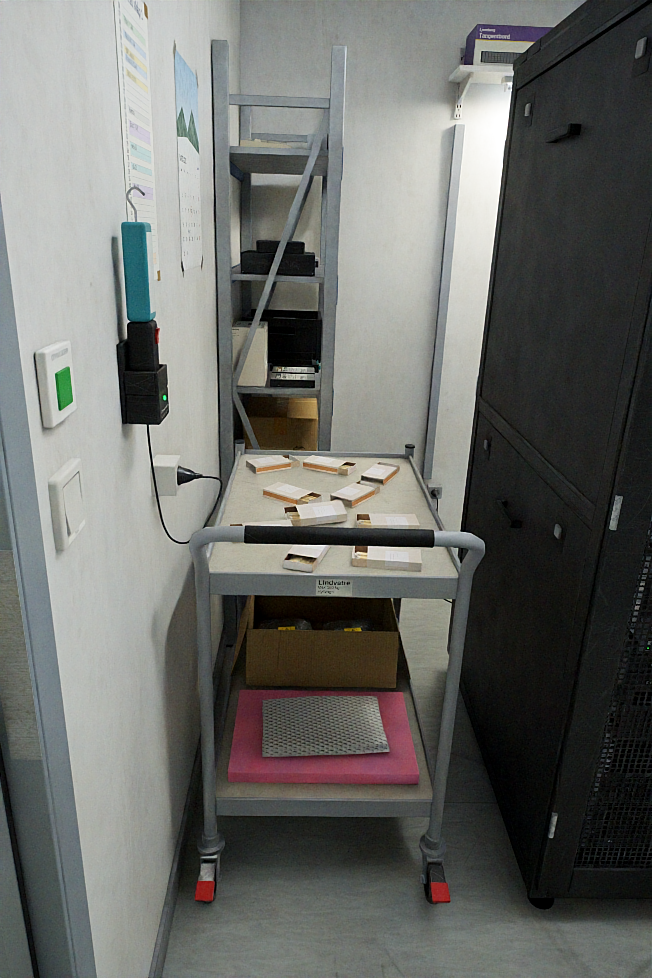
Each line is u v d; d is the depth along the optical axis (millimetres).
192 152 1574
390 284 2897
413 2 2538
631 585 1212
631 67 1132
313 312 2822
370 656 1854
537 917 1536
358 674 1860
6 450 598
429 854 1538
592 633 1246
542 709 1469
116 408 991
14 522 621
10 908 765
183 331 1523
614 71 1195
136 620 1146
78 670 848
